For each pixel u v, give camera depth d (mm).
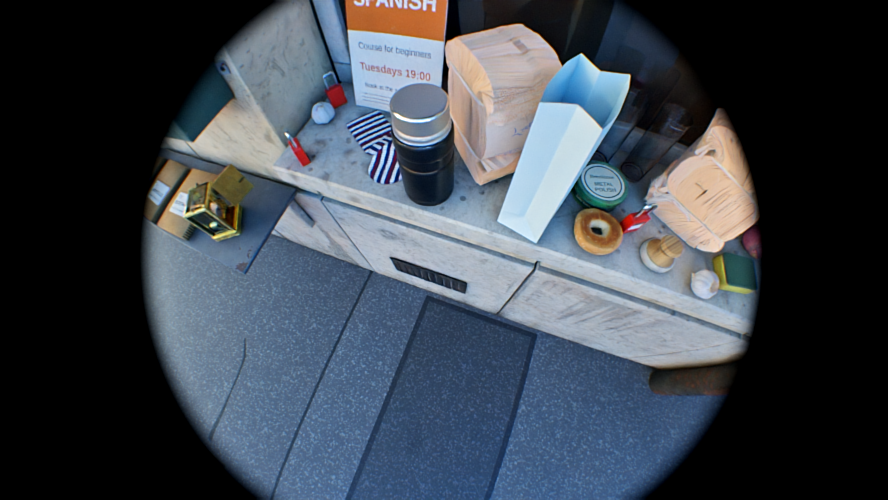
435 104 342
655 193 464
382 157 536
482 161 471
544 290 762
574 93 339
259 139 579
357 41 500
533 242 472
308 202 797
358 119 587
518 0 1094
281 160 550
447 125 368
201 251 643
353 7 451
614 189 476
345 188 522
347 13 462
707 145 342
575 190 496
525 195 401
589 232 449
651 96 1614
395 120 348
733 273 413
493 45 342
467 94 406
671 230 482
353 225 837
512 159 472
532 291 802
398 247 874
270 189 716
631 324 761
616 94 310
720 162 338
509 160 473
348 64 598
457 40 360
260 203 698
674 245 412
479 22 1248
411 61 503
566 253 463
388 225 740
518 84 334
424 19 439
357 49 513
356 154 552
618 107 287
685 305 452
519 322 1205
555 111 268
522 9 1126
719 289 435
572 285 667
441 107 340
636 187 520
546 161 333
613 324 813
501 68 329
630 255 462
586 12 1032
